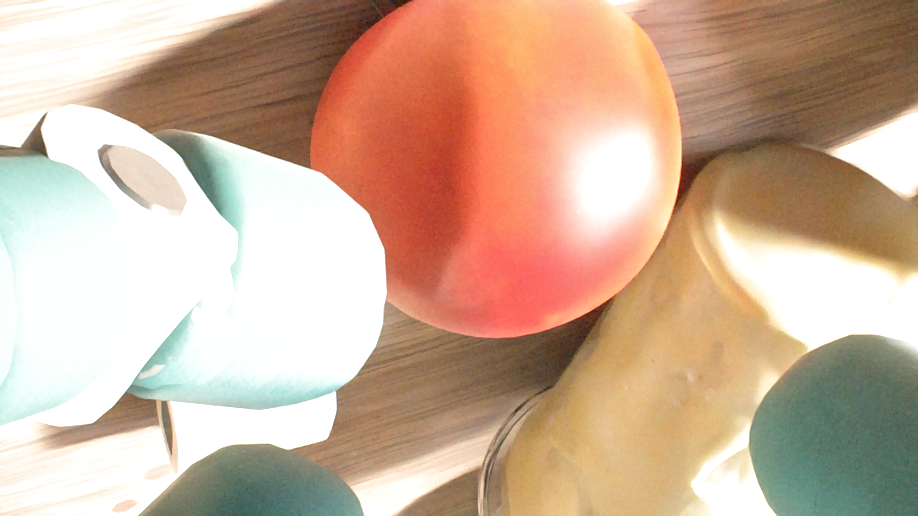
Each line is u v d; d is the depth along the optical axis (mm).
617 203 175
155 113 197
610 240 178
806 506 108
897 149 310
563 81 172
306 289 95
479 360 334
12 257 69
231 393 96
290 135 215
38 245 71
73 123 85
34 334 70
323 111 186
